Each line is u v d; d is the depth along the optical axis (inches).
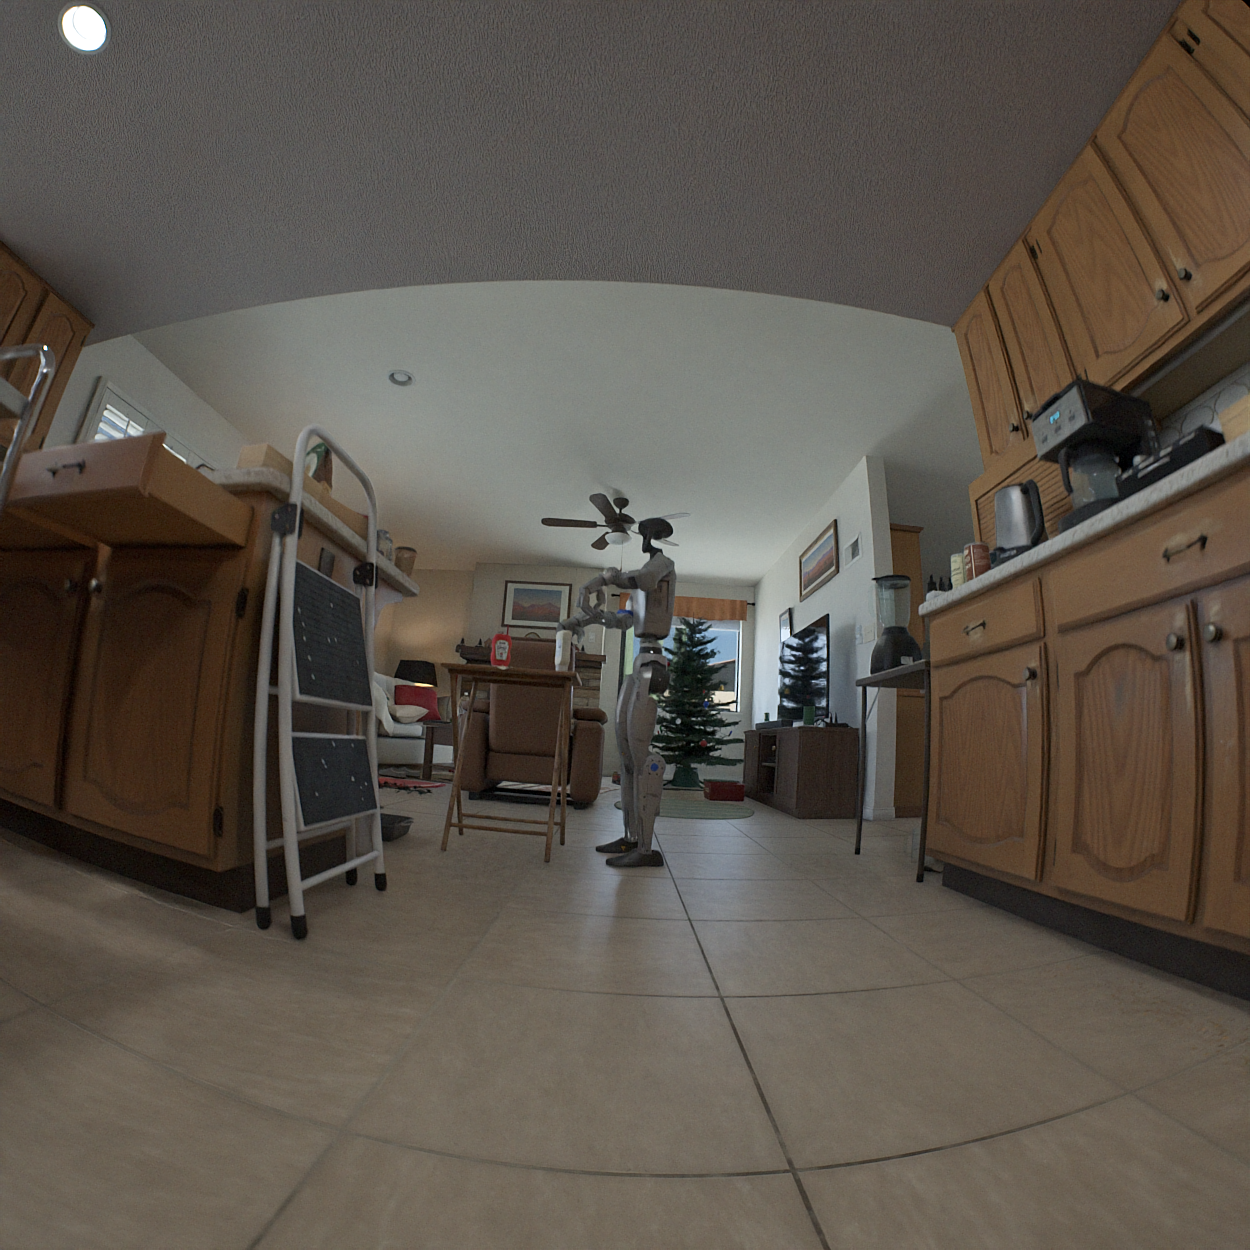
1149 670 30.54
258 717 38.34
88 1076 13.96
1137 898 28.18
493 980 34.44
